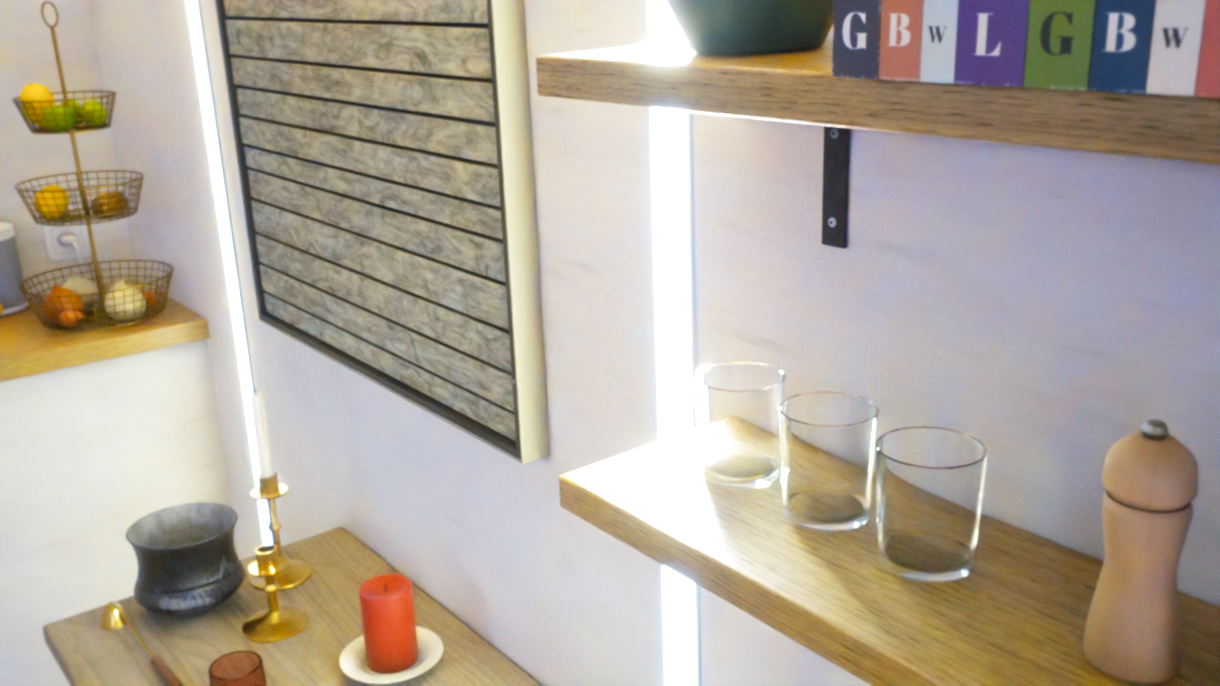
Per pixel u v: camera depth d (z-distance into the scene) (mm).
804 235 965
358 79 1485
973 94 576
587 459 1306
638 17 1074
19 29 2421
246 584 1780
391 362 1595
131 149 2478
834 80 644
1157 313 737
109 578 2338
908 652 706
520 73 1227
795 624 769
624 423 1232
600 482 955
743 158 1003
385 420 1729
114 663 1591
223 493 2442
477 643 1596
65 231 2549
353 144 1538
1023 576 787
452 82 1301
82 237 2572
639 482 952
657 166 1091
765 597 788
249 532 2395
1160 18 477
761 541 847
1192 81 473
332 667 1557
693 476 959
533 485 1416
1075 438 803
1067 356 794
